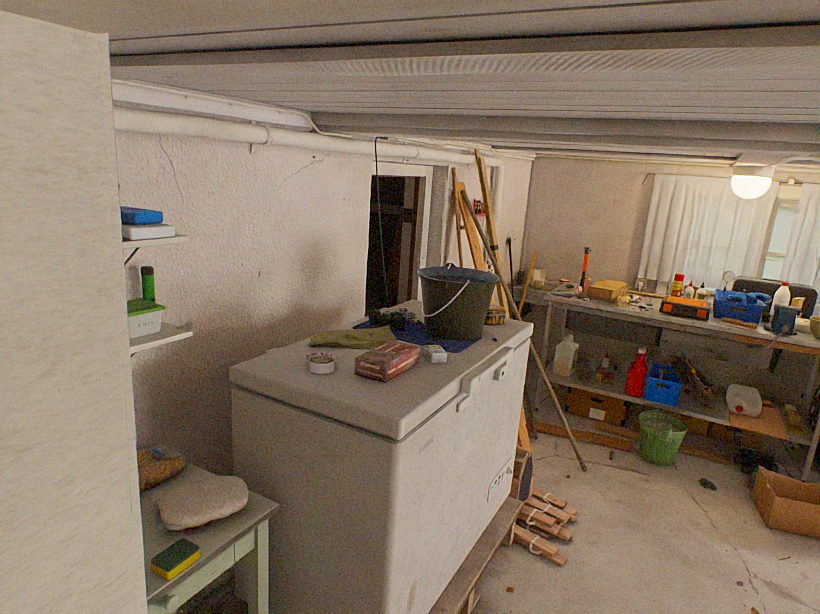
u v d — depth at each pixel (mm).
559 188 4764
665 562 2561
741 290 3937
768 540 2776
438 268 2245
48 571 489
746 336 3320
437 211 3461
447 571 1965
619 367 4813
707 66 708
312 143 2103
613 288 3817
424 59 805
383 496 1464
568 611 2232
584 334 4911
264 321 2164
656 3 552
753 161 2875
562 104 1388
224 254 1922
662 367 3936
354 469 1496
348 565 1580
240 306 2034
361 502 1507
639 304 3750
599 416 3988
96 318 485
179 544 1333
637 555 2595
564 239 4828
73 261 458
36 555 477
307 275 2352
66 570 504
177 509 1431
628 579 2435
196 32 847
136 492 565
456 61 806
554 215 4830
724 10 558
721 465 3491
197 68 1044
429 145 3105
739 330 3321
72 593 514
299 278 2310
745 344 3958
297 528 1656
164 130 1546
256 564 1577
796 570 2570
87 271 470
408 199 3448
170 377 1815
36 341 444
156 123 1513
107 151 474
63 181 440
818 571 2574
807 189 3906
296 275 2290
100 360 496
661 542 2702
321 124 2163
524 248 5020
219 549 1380
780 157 2349
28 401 447
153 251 1670
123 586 564
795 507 2812
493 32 715
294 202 2193
